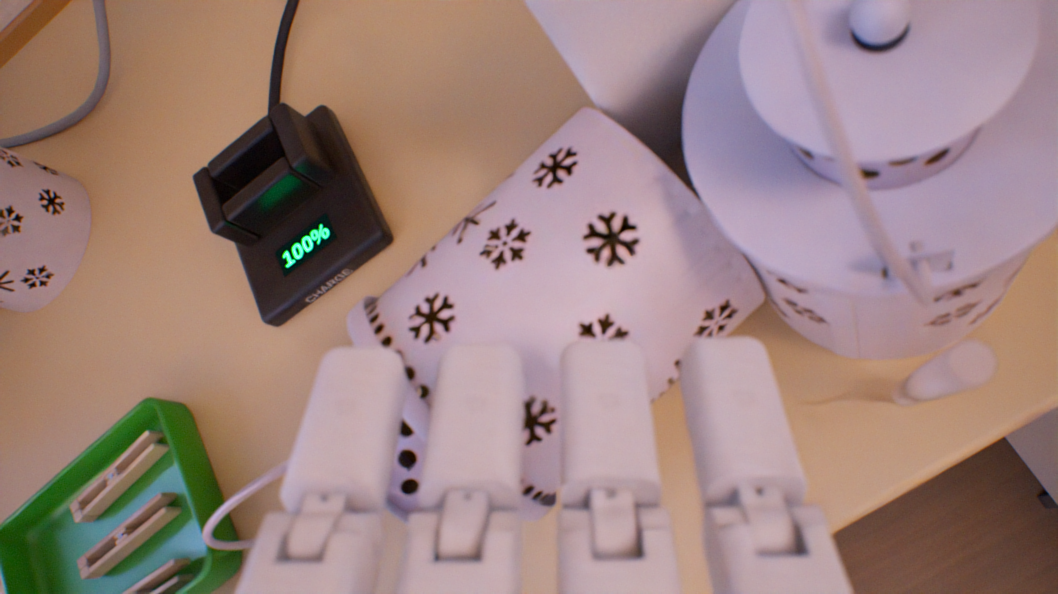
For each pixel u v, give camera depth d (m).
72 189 0.358
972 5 0.120
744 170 0.152
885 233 0.096
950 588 0.899
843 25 0.127
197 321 0.315
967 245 0.132
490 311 0.176
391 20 0.313
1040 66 0.135
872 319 0.167
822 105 0.085
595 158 0.179
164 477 0.298
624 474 0.106
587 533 0.098
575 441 0.111
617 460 0.107
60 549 0.311
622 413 0.114
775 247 0.146
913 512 0.935
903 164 0.131
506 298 0.176
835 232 0.142
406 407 0.174
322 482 0.107
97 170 0.367
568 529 0.100
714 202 0.153
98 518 0.307
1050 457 0.718
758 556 0.098
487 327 0.176
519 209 0.183
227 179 0.294
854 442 0.206
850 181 0.090
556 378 0.176
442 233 0.277
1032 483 0.892
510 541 0.098
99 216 0.358
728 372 0.119
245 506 0.282
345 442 0.112
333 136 0.297
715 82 0.159
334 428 0.115
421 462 0.194
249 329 0.303
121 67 0.380
